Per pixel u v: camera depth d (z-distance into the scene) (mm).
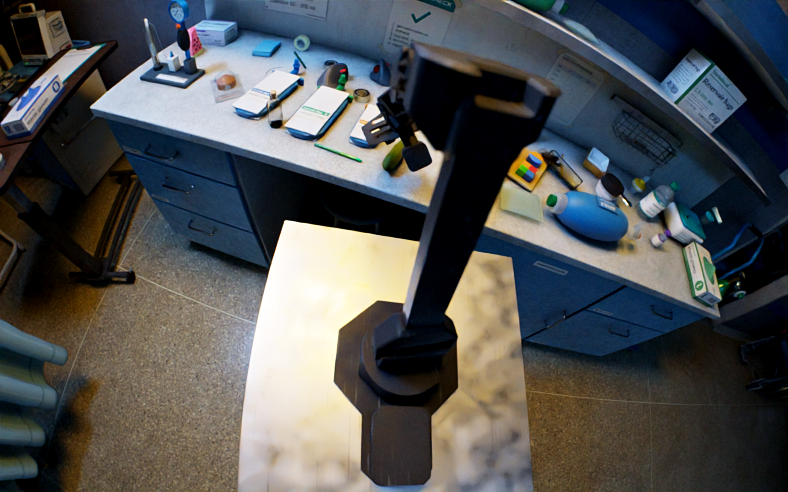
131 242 1010
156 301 981
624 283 888
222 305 1130
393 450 360
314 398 395
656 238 987
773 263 2388
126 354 817
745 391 2359
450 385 478
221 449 863
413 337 320
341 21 800
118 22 593
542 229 811
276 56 762
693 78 676
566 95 977
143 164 647
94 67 487
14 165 258
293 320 436
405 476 347
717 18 496
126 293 915
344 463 367
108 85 852
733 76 746
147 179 711
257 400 358
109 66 760
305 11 754
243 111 596
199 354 992
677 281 986
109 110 438
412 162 531
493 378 521
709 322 2571
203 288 1118
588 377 1711
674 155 964
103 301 836
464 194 197
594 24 746
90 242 882
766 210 1213
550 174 956
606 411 1642
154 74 531
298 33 825
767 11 517
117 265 933
